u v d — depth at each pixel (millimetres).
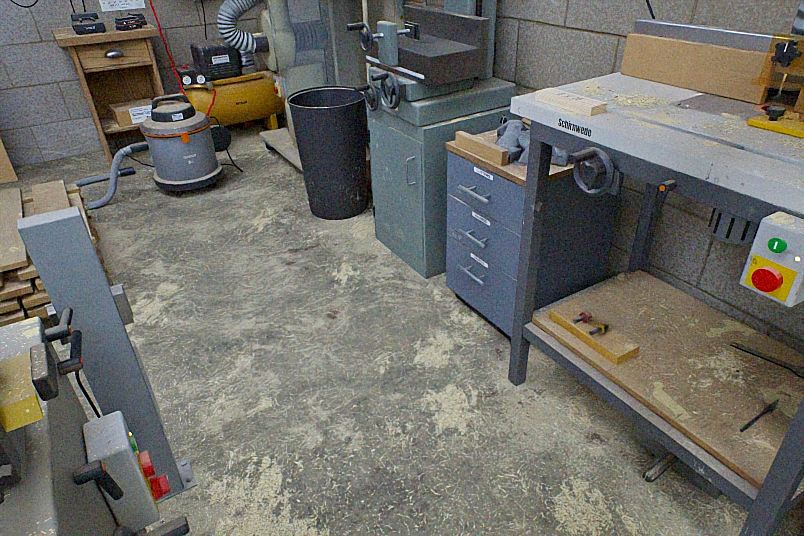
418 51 1853
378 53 1986
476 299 1946
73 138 3579
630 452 1513
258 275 2334
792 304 848
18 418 519
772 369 1396
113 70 3449
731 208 926
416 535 1335
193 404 1725
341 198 2664
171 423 1664
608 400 1392
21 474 538
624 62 1397
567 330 1545
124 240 2638
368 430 1609
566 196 1643
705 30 1227
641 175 1054
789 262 830
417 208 2130
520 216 1601
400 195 2219
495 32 2185
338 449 1555
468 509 1387
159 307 2165
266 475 1493
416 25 1936
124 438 766
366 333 1981
